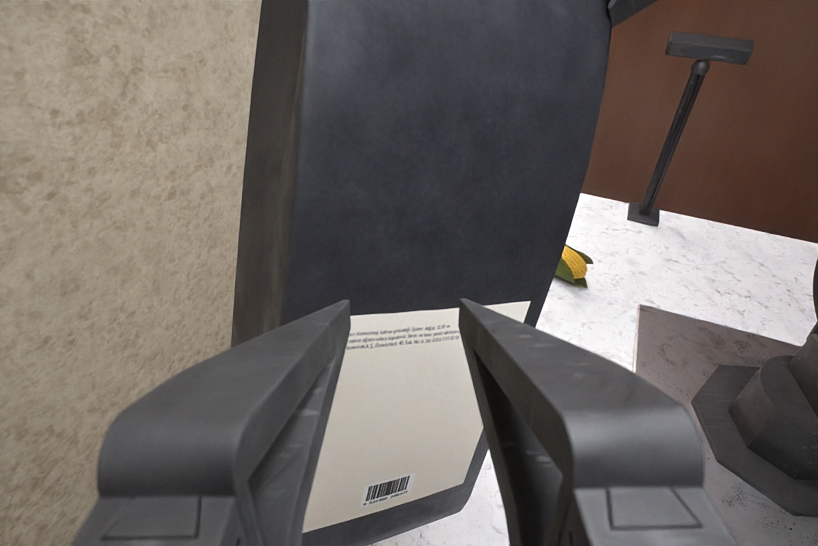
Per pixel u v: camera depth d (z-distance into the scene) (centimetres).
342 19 14.9
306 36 14.6
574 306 80.7
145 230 35.1
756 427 58.2
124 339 35.7
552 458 7.7
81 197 29.8
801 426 53.8
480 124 18.3
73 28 26.9
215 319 45.4
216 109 38.8
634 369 69.8
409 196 17.9
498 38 17.8
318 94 15.2
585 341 74.9
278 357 9.6
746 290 85.0
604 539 6.4
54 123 27.2
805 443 54.1
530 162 20.1
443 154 17.9
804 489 55.9
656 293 83.7
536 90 19.2
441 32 16.6
